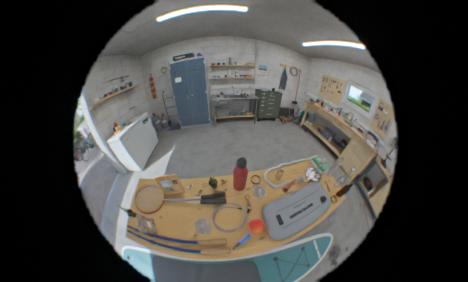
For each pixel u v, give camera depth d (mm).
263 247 273
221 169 1556
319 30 466
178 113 2289
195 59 1570
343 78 1185
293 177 591
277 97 2459
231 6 430
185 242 263
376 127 576
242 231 350
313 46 1130
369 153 651
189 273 300
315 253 375
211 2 323
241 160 421
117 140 824
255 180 592
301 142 2141
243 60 2087
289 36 1125
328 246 364
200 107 2330
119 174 1132
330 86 1676
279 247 601
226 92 2617
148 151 1614
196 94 2102
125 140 968
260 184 567
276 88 2726
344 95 1384
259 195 509
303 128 2732
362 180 819
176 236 287
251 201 482
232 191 533
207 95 2176
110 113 832
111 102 805
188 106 2240
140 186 449
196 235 310
